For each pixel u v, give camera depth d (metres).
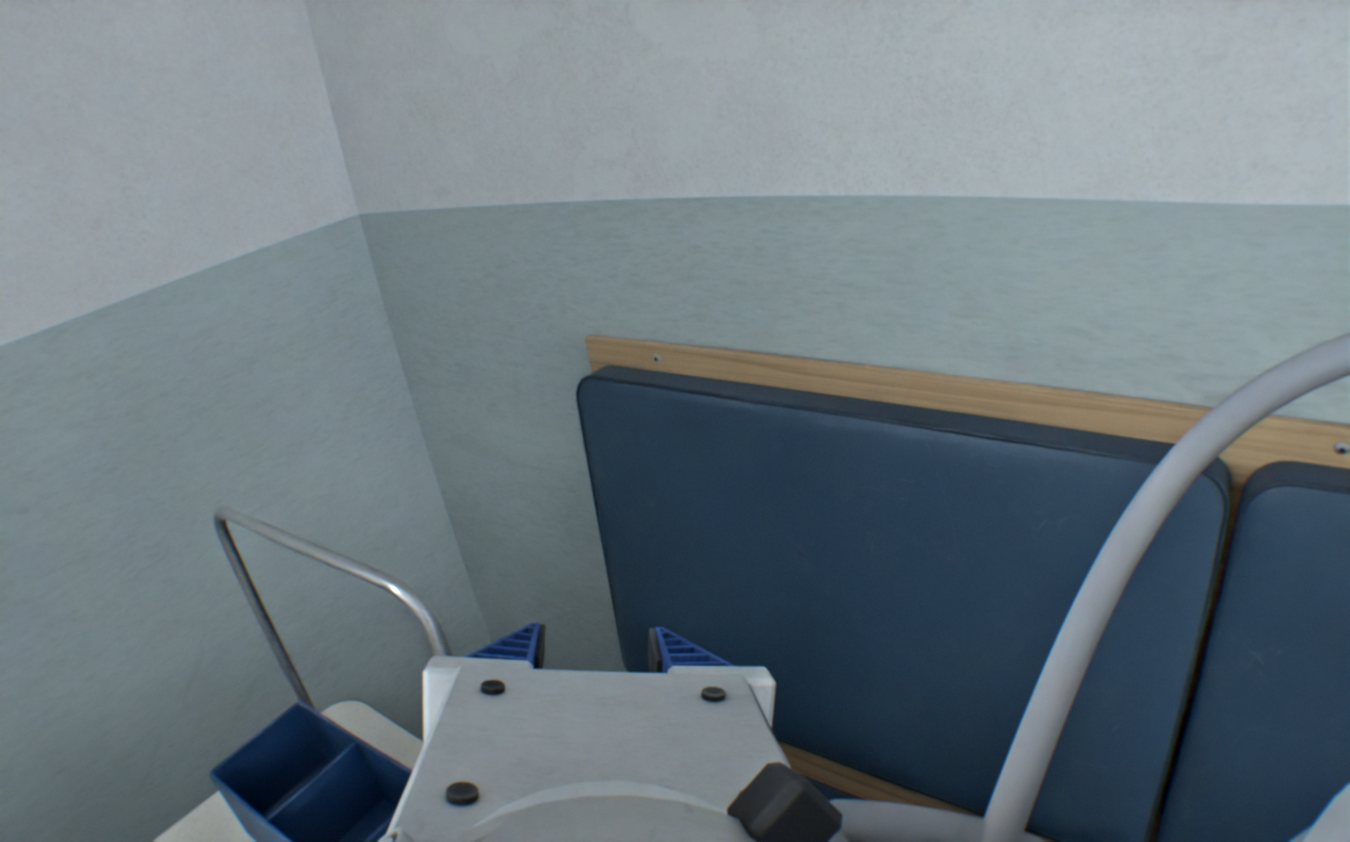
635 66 0.712
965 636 0.688
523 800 0.121
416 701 1.277
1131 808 0.643
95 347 0.824
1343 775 0.521
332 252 1.054
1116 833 0.659
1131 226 0.522
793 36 0.612
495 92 0.828
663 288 0.810
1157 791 0.628
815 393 0.737
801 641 0.814
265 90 0.937
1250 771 0.562
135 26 0.801
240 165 0.929
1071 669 0.117
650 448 0.843
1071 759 0.661
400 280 1.083
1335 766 0.522
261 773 0.566
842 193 0.649
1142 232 0.519
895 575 0.713
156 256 0.865
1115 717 0.621
